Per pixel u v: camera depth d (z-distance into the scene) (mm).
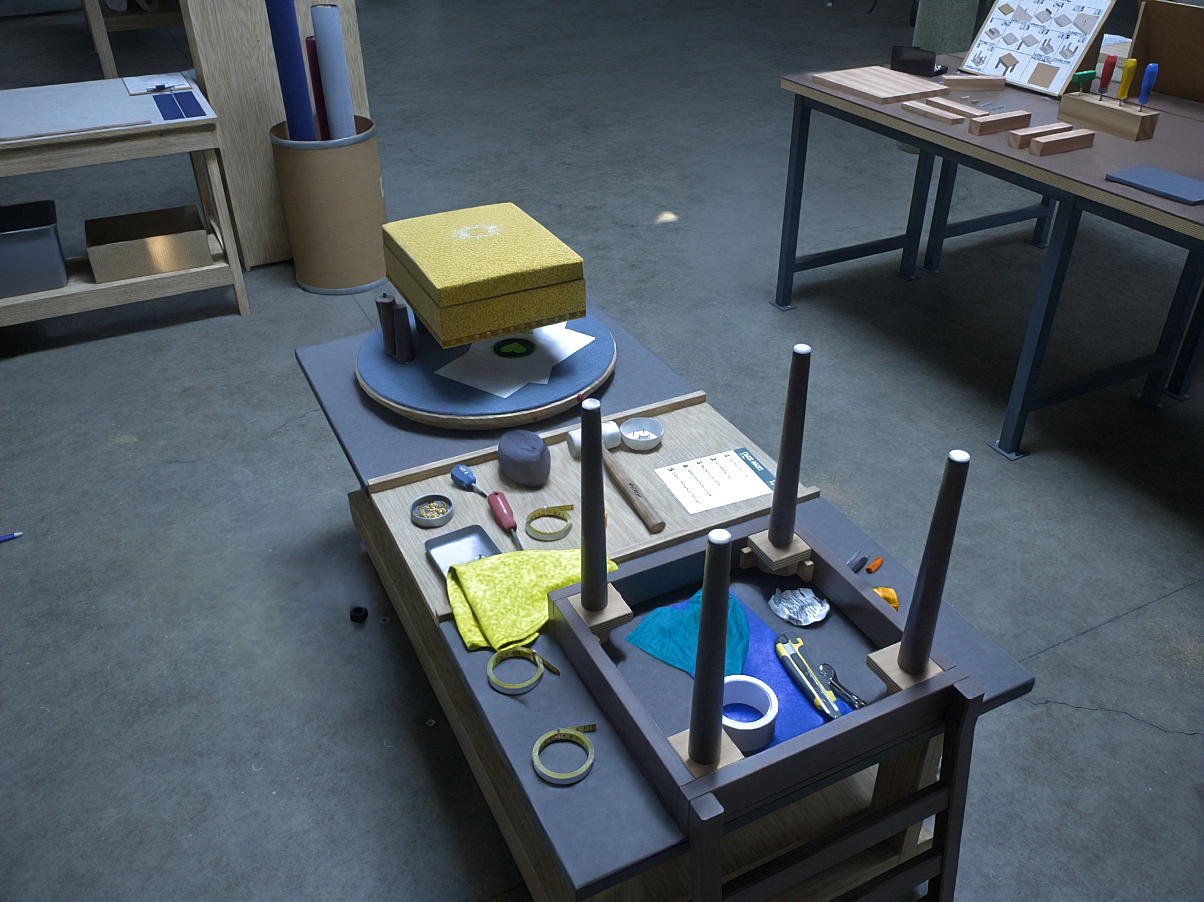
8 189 5183
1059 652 2301
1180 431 3094
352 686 2235
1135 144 2736
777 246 4410
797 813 1757
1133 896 1789
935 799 1433
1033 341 2792
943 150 2923
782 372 3440
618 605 1515
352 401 2195
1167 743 2077
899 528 2698
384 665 2289
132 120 3414
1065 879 1819
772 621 1594
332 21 3565
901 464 2957
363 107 4115
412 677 2257
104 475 2953
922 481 2883
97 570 2585
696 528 1777
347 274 3980
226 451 3055
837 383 3371
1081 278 4083
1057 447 3026
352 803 1973
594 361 2218
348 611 2443
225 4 3706
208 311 3905
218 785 2013
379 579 2543
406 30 8714
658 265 4244
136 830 1927
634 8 9520
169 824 1937
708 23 8840
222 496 2856
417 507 1864
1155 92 3200
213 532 2715
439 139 5872
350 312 3883
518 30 8660
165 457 3031
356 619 2405
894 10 9284
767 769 1263
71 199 5040
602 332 2339
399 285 2210
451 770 2038
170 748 2094
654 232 4569
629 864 1234
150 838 1911
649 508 1823
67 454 3051
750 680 1420
